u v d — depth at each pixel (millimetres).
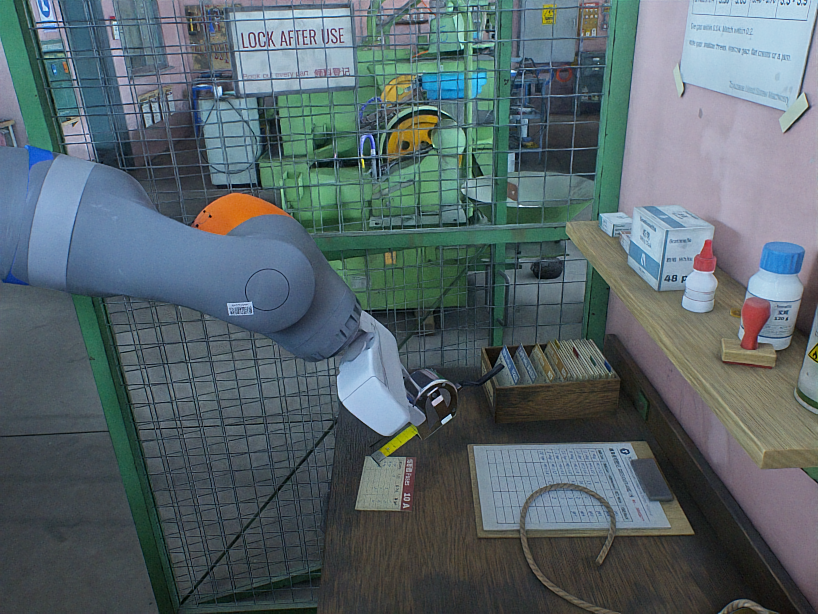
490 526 911
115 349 1434
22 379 3061
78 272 616
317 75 1345
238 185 6219
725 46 833
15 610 1858
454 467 1041
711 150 891
